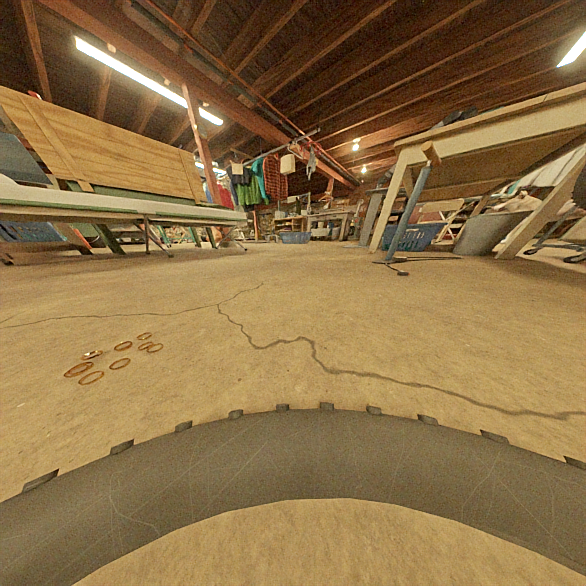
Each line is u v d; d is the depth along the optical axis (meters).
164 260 1.077
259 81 1.642
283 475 0.076
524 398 0.140
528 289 0.403
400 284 0.463
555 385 0.151
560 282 0.452
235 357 0.194
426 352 0.196
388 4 1.027
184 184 1.644
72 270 0.782
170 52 1.252
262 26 1.160
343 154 2.925
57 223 1.419
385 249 1.416
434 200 1.932
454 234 3.958
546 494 0.067
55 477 0.081
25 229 1.421
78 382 0.161
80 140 1.106
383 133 2.495
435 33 1.298
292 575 0.069
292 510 0.085
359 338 0.225
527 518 0.064
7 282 0.576
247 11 1.150
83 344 0.224
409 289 0.420
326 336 0.231
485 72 1.622
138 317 0.298
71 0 0.915
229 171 2.858
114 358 0.197
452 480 0.072
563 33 1.208
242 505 0.070
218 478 0.075
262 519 0.083
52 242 1.440
